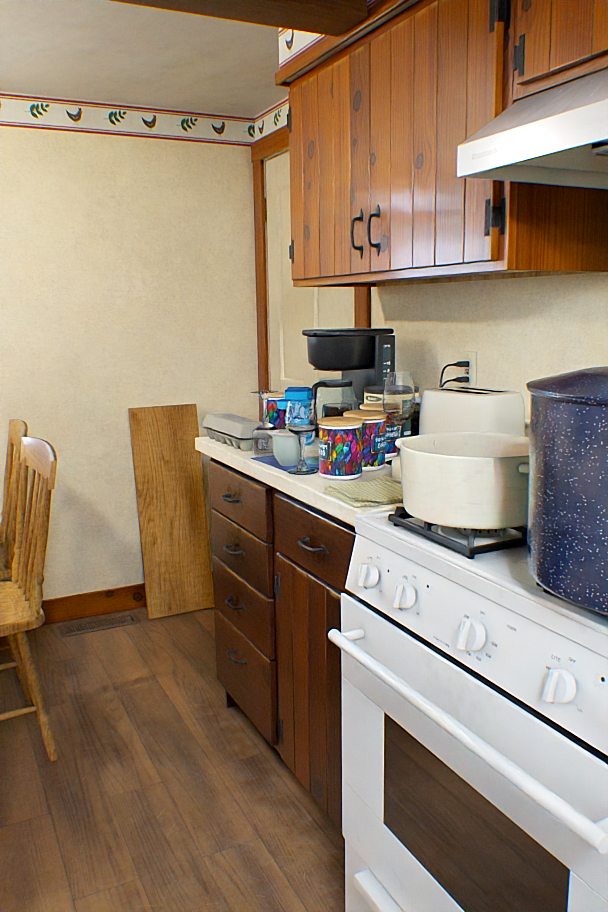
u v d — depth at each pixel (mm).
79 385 3127
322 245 2159
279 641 1951
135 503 3311
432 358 2284
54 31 2240
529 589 1037
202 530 3349
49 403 3085
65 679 2726
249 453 2069
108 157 3037
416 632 1242
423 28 1652
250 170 3307
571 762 932
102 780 2129
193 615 3291
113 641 3040
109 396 3189
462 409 1740
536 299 1873
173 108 3117
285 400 2142
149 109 3078
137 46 2382
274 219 3200
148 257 3170
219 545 2308
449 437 1438
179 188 3183
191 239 3239
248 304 3400
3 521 2855
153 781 2122
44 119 2910
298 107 2210
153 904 1675
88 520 3231
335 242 2091
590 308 1724
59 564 3205
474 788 1119
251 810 1992
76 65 2553
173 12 2116
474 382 2110
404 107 1744
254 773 2153
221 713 2481
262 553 1999
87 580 3269
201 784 2106
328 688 1716
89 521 3234
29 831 1919
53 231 2989
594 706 919
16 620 2127
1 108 2838
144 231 3146
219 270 3316
